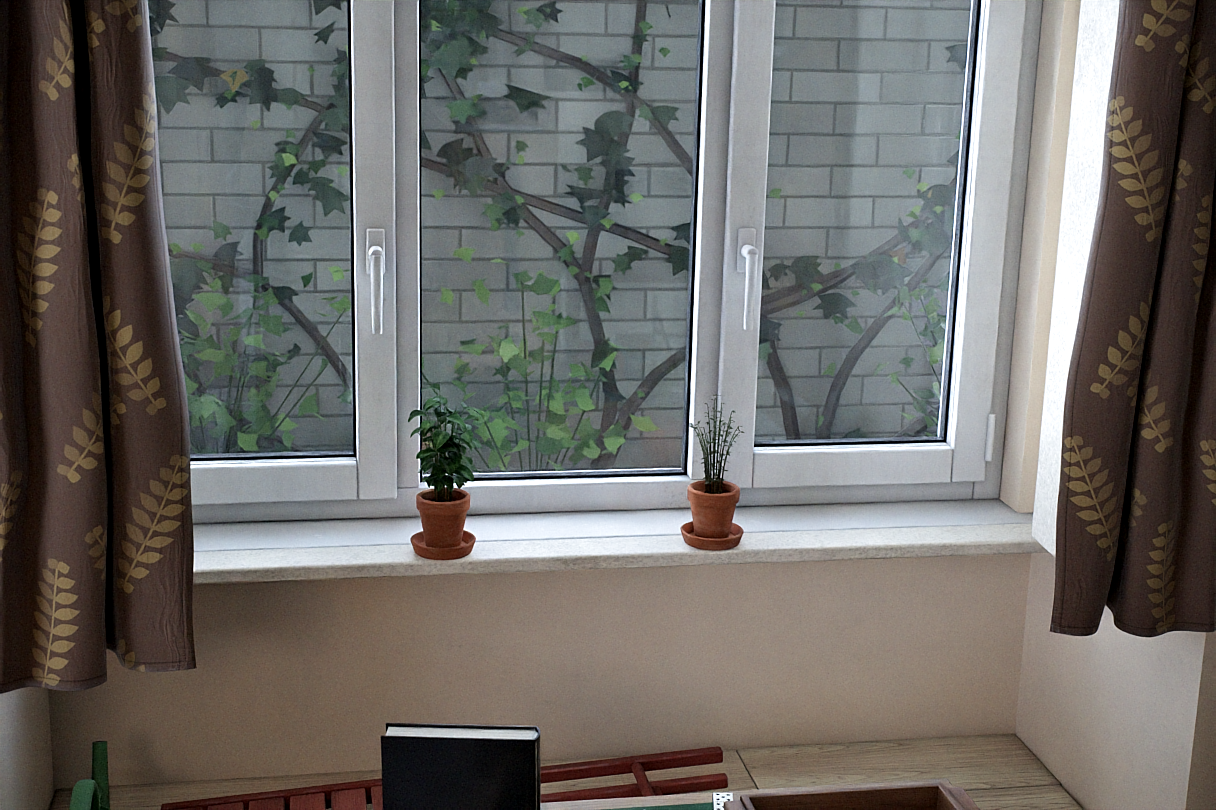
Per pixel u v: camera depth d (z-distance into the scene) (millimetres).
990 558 2817
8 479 1848
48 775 2578
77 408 1846
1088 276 2061
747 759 2779
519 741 1682
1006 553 2670
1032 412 2765
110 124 1779
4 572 1876
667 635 2748
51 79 1760
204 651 2617
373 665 2672
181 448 1926
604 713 2763
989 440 2813
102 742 2396
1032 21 2678
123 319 1845
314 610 2632
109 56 1758
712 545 2574
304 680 2657
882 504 2832
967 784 2713
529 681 2726
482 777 1694
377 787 2522
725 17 2591
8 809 2238
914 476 2814
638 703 2769
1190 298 2050
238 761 2671
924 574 2803
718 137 2635
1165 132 1981
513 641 2703
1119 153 2006
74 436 1855
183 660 1978
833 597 2784
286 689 2656
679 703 2783
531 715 2741
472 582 2666
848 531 2687
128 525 1923
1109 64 2323
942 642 2841
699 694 2785
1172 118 1976
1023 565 2831
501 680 2717
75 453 1861
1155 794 2431
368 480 2650
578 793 2570
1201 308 2091
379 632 2660
